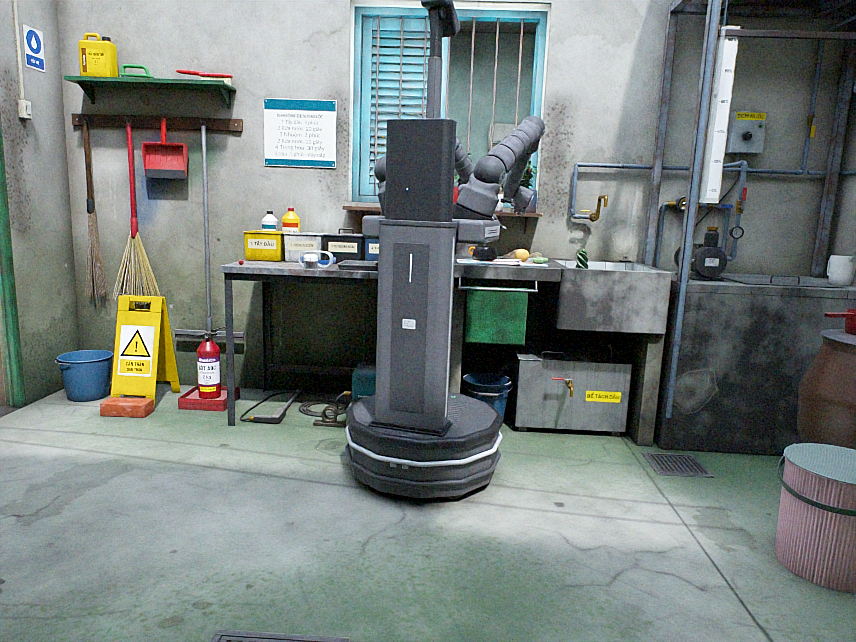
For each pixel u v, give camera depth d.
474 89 6.959
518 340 2.648
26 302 2.962
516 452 2.650
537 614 1.589
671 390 2.668
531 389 2.842
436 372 2.090
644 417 2.750
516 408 2.864
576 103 3.060
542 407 2.856
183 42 3.091
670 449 2.741
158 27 3.083
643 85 3.031
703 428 2.716
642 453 2.683
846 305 2.591
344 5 3.025
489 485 2.322
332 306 3.303
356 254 2.920
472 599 1.640
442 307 2.051
